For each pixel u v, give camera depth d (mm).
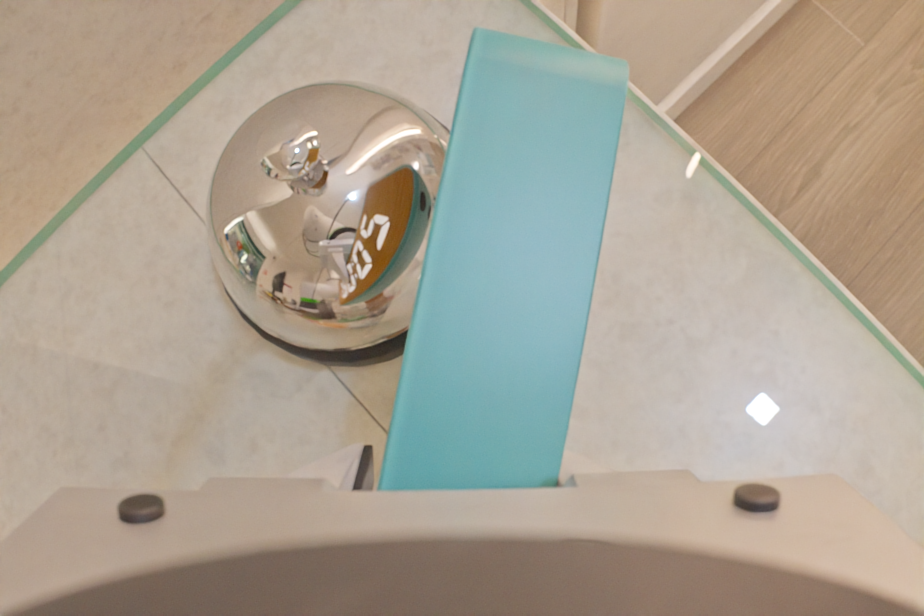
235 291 218
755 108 1222
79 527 92
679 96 1136
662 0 795
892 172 1184
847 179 1188
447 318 139
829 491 101
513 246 141
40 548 86
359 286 206
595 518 96
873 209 1175
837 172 1191
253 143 208
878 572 80
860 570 80
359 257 202
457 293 139
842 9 1245
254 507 100
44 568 82
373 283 206
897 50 1223
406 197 205
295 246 201
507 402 138
